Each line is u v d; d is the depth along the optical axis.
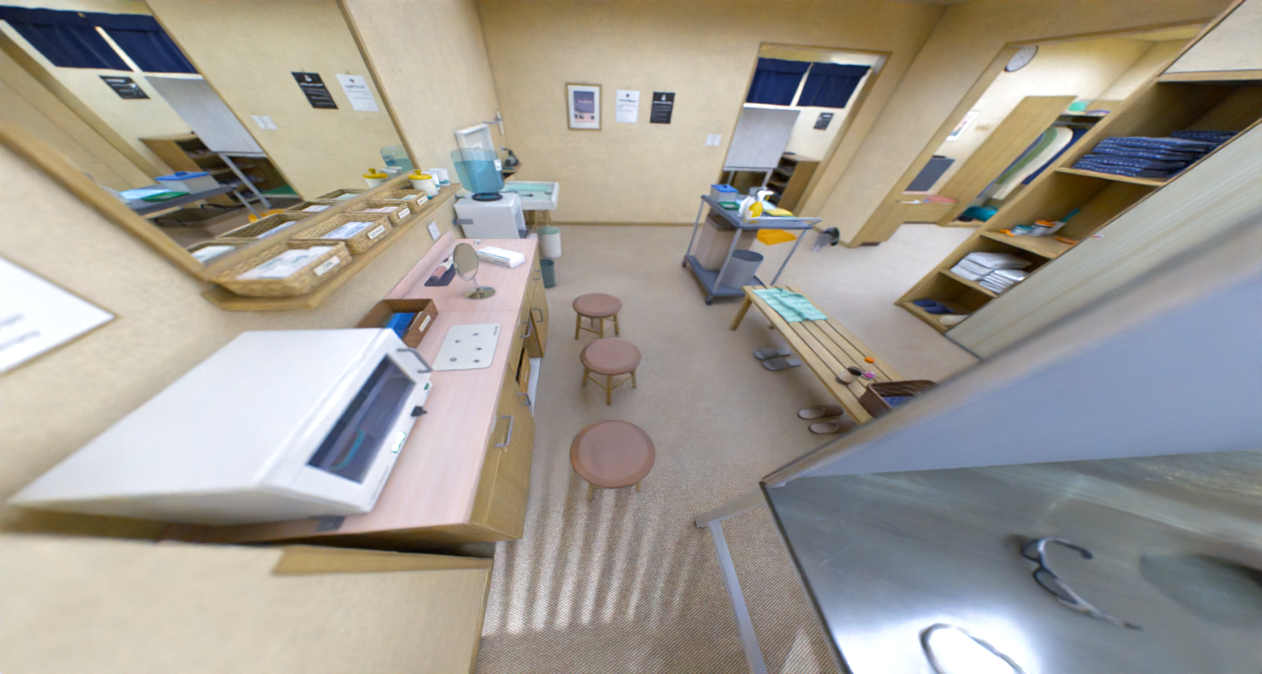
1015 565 0.594
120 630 0.243
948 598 0.549
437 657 0.707
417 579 0.644
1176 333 0.277
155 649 0.261
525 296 1.390
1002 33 2.324
